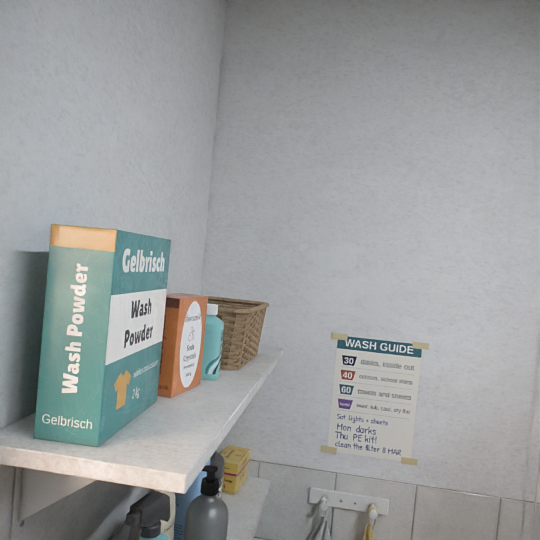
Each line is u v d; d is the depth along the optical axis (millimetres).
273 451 1313
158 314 700
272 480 1308
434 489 1251
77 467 512
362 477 1275
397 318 1266
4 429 569
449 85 1244
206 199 1309
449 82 1244
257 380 920
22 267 586
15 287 577
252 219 1317
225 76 1324
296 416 1304
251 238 1317
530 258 1220
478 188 1236
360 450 1280
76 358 544
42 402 548
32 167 587
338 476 1284
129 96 816
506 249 1228
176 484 497
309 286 1297
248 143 1317
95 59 702
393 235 1266
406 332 1263
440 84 1247
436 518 1250
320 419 1295
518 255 1224
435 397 1254
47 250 632
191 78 1105
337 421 1288
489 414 1236
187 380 802
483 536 1235
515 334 1227
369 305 1276
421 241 1256
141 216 909
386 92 1266
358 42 1275
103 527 874
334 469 1291
